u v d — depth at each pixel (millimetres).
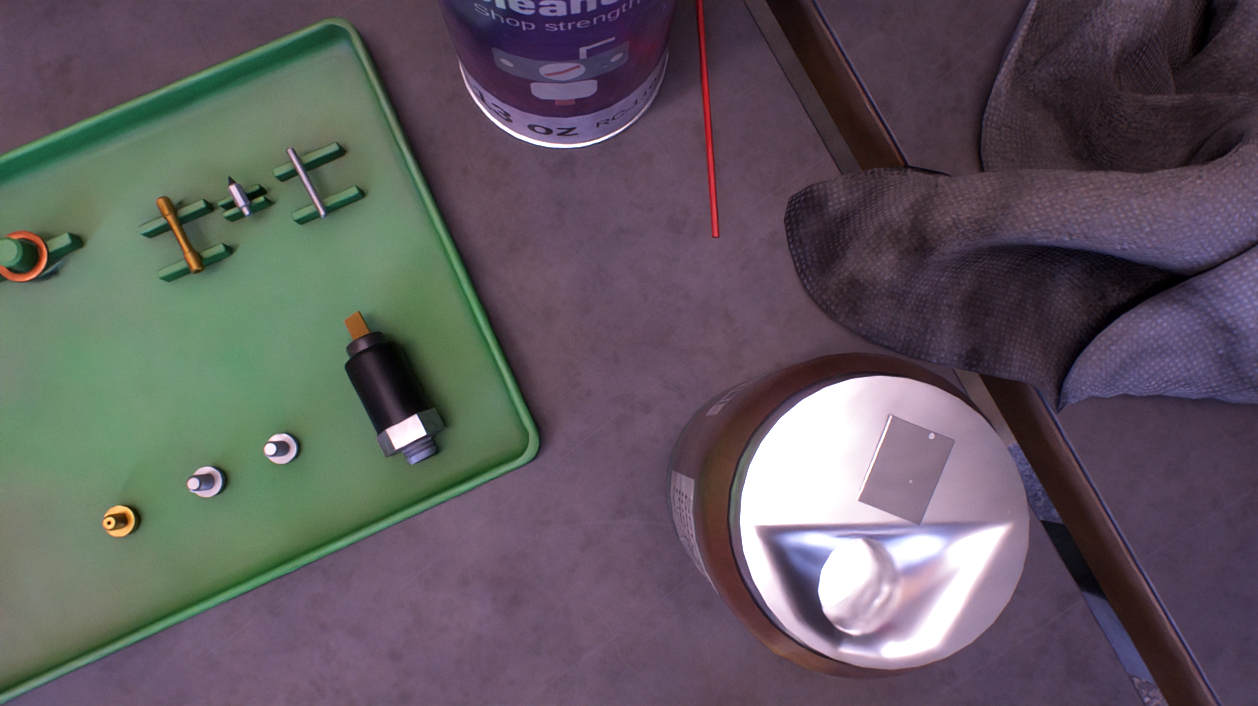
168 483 298
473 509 303
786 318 311
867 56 319
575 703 299
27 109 311
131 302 303
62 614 294
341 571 301
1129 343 281
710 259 312
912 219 286
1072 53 293
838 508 184
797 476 185
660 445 306
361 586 300
